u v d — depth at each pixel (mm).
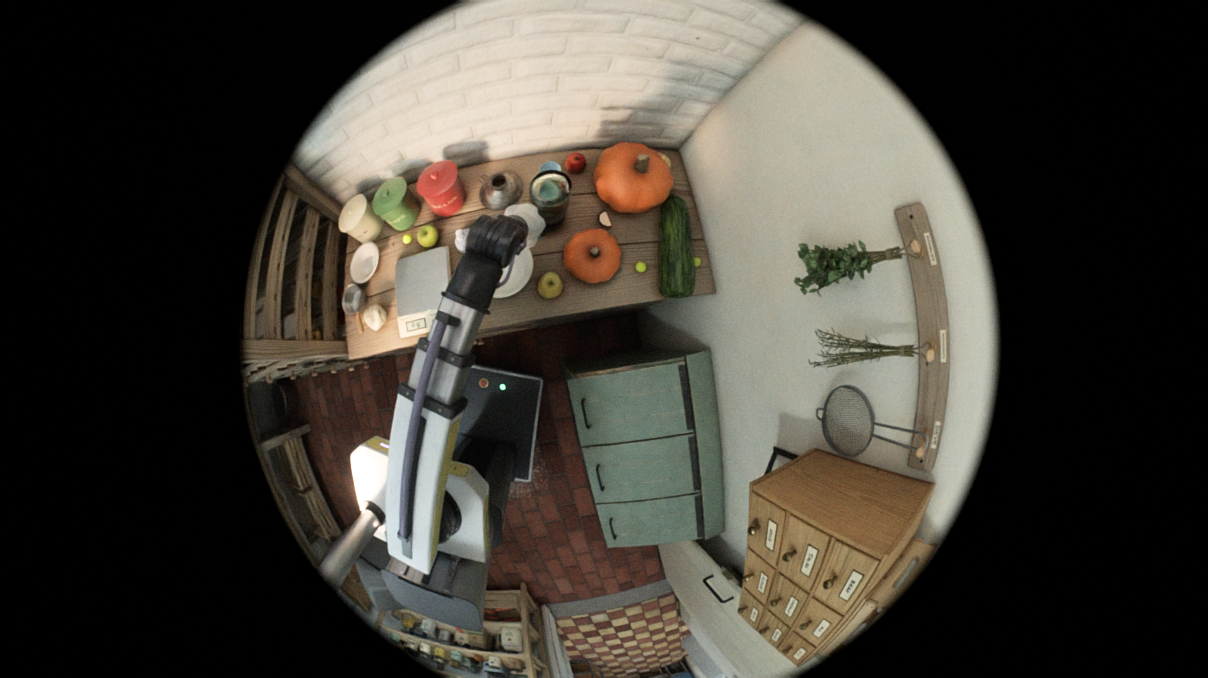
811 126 393
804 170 474
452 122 520
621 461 1083
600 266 769
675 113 700
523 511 1676
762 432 823
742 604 542
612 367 1118
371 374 1444
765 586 452
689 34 338
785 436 718
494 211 789
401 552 319
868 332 428
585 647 1729
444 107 444
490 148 717
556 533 1719
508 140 702
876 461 403
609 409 1076
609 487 1096
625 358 1381
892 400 374
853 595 193
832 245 475
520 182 793
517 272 798
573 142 804
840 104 283
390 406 1479
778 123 477
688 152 885
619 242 878
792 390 680
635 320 1845
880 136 239
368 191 619
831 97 292
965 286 171
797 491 457
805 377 629
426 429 351
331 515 1068
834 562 273
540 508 1700
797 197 526
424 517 341
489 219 393
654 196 772
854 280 441
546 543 1700
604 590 1790
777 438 753
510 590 1518
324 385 1309
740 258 797
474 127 585
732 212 774
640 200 770
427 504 344
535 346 1711
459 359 371
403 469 313
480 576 484
